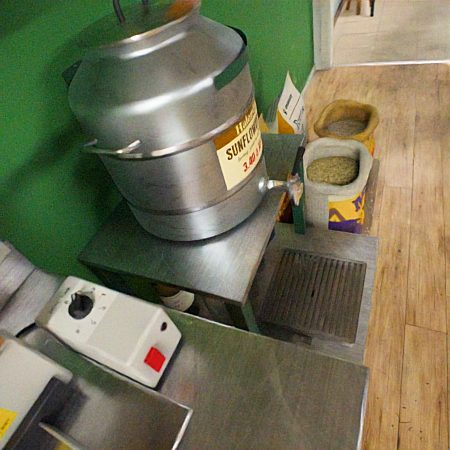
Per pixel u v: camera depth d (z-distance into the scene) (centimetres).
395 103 221.5
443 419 102.1
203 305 102.5
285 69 203.3
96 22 53.8
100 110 49.1
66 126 68.3
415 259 141.3
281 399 39.0
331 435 35.4
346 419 36.1
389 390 110.9
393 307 129.6
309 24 243.7
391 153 189.3
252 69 155.2
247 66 55.7
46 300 58.0
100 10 71.7
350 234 107.7
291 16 200.1
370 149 144.1
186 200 60.5
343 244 105.8
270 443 36.2
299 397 38.7
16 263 60.2
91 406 41.6
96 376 44.2
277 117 139.1
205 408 40.2
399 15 319.5
